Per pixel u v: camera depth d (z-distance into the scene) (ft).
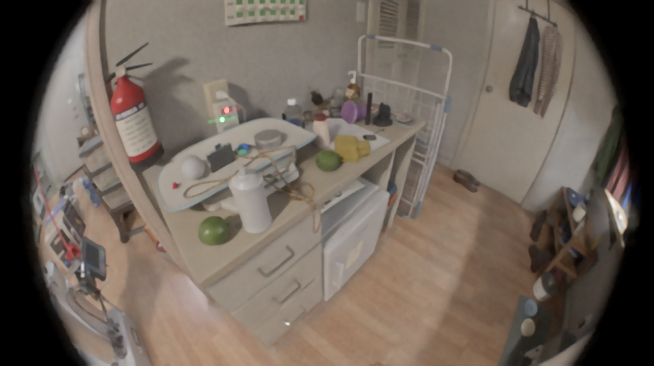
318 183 1.966
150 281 3.439
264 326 2.224
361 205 3.152
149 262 3.790
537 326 2.542
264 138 2.047
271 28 2.237
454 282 3.790
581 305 1.874
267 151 1.998
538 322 2.605
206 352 2.624
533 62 3.200
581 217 2.734
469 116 5.626
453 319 3.185
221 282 1.381
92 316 1.436
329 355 2.846
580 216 2.750
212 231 1.294
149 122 1.484
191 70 1.808
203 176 1.752
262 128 2.384
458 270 3.999
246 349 2.808
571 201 3.371
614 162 1.880
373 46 3.889
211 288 1.321
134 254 3.858
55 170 4.923
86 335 0.973
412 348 2.868
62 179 5.579
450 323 3.133
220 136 2.140
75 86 4.644
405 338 3.024
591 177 3.090
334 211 2.979
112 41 0.947
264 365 2.633
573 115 3.083
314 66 3.077
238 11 1.787
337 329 3.204
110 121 1.296
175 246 2.475
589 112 2.547
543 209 4.849
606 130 2.128
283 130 2.401
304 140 2.136
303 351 2.884
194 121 2.119
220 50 1.936
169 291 3.377
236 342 2.877
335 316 3.389
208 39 1.761
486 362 2.367
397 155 3.925
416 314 3.355
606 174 2.331
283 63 2.654
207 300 3.399
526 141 4.644
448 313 3.294
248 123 2.358
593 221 2.737
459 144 6.283
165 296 3.271
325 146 2.443
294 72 2.866
